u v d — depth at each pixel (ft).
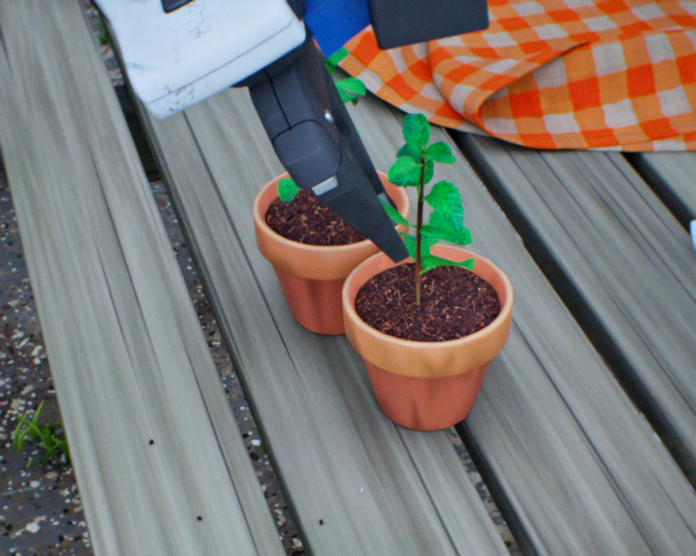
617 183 2.951
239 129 3.167
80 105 3.281
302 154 1.881
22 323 6.710
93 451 2.408
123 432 2.440
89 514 2.298
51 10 3.665
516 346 2.569
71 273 2.789
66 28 3.582
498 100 3.180
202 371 2.552
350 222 2.075
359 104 3.229
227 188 2.990
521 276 2.724
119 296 2.727
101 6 1.754
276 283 2.737
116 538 2.256
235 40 1.640
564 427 2.406
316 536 2.243
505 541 5.560
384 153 3.069
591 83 3.120
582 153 3.042
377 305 2.325
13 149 3.149
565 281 2.741
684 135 3.077
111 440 2.426
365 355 2.286
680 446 2.390
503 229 2.841
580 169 2.995
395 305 2.315
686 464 2.382
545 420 2.420
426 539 2.229
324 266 2.436
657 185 2.996
